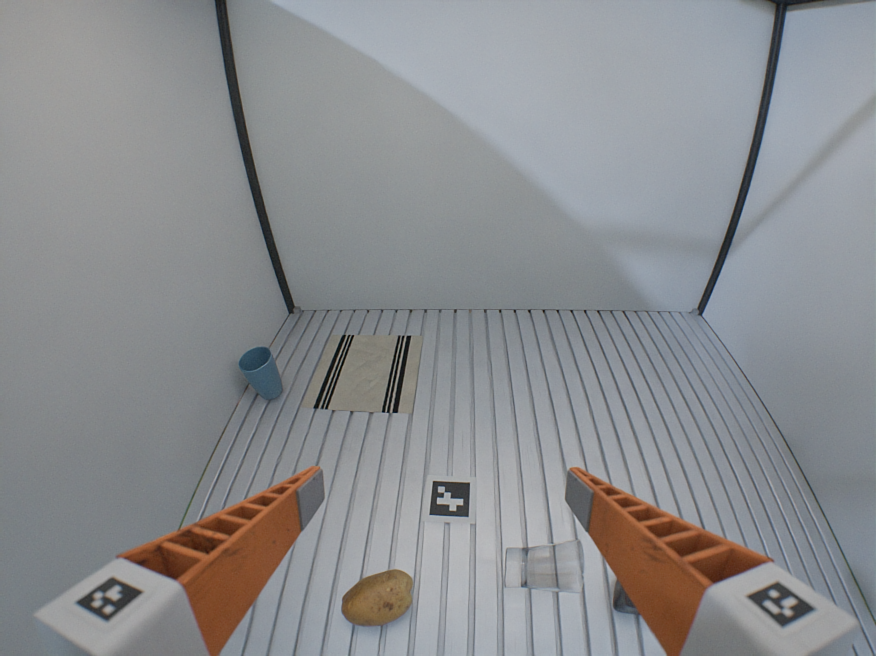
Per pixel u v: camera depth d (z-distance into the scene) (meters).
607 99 0.619
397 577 0.413
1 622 0.132
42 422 0.260
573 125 0.670
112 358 0.397
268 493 0.096
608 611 0.392
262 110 0.668
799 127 0.447
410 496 0.579
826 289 0.452
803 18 0.327
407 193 0.806
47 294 0.277
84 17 0.221
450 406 0.752
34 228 0.247
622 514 0.080
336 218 0.855
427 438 0.685
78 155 0.293
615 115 0.640
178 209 0.535
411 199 0.816
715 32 0.458
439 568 0.473
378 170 0.771
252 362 0.753
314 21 0.539
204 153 0.583
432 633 0.388
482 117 0.679
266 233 0.869
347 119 0.691
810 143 0.430
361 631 0.389
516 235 0.861
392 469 0.624
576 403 0.725
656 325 0.926
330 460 0.639
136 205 0.428
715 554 0.052
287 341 0.936
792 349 0.558
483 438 0.672
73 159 0.286
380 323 0.983
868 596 0.235
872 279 0.335
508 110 0.664
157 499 0.456
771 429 0.586
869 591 0.237
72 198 0.299
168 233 0.517
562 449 0.638
